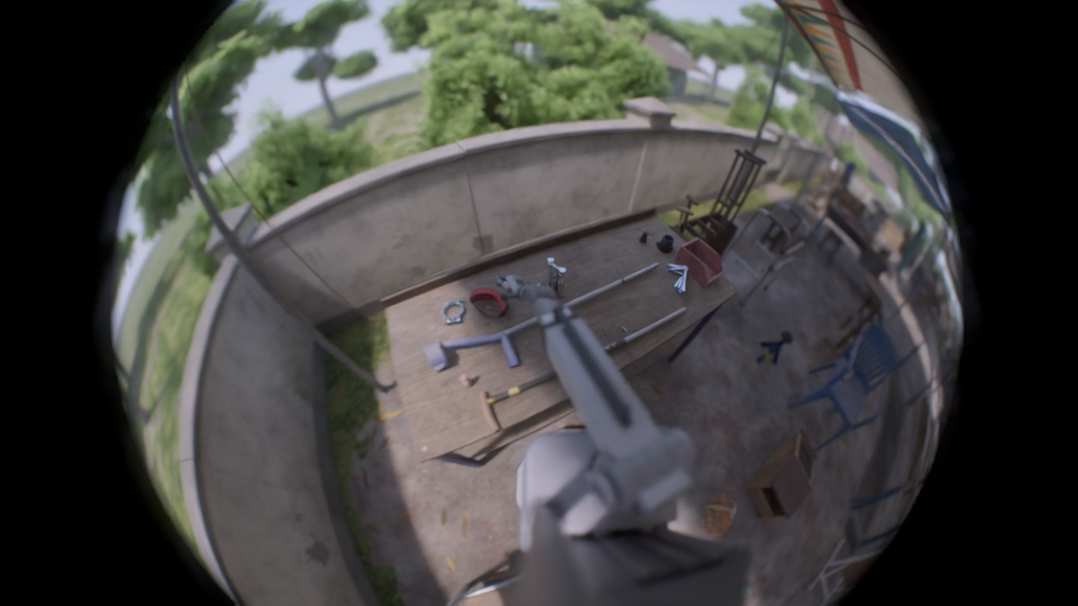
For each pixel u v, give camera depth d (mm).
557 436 539
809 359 1581
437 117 2961
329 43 6648
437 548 986
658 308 990
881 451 746
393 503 1123
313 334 942
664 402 1512
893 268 2287
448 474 1266
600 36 2562
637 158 2048
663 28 9345
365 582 722
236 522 285
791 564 586
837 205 2145
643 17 8352
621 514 423
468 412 754
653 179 2325
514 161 1622
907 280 2380
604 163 1951
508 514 1138
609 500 323
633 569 215
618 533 418
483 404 742
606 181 2109
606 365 495
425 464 1292
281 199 2089
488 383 815
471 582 871
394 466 1266
